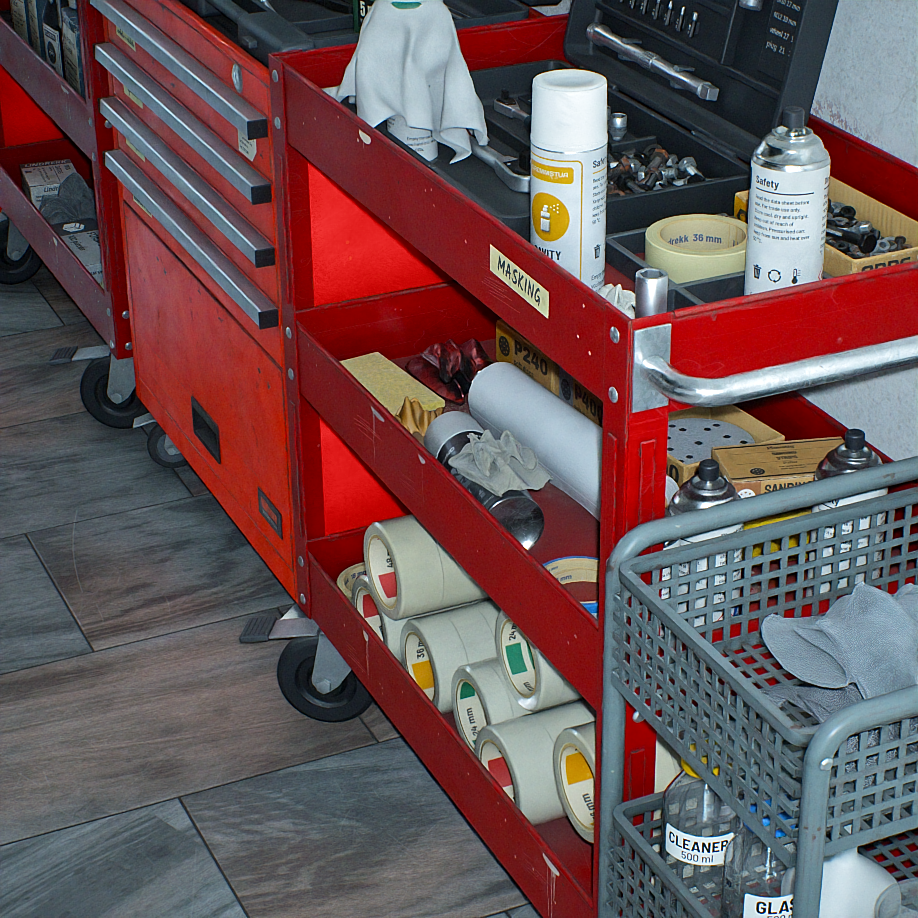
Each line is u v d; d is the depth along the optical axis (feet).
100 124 9.903
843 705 5.277
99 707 8.622
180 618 9.222
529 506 6.673
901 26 6.404
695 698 5.151
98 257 11.144
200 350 9.190
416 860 7.720
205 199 8.439
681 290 5.973
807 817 4.774
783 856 4.905
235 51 7.928
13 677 8.827
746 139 6.867
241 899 7.539
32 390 11.282
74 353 10.710
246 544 9.790
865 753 4.840
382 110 6.858
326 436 8.309
